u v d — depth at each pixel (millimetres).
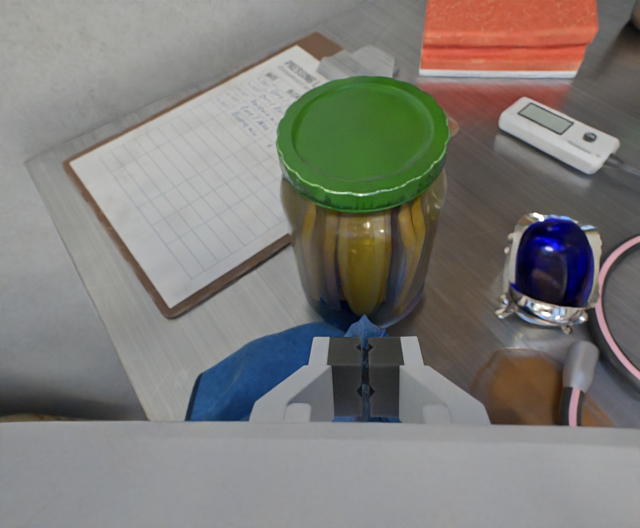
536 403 289
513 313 323
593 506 69
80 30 432
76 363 755
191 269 362
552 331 313
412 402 117
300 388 110
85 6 423
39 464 83
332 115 225
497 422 285
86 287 366
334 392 124
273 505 72
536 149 403
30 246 556
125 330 342
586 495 70
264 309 341
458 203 379
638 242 331
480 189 384
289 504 72
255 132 440
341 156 210
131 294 358
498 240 356
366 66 457
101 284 365
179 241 378
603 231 352
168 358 327
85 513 73
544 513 68
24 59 425
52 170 440
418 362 119
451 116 434
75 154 445
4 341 637
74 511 73
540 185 381
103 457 83
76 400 826
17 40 415
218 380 310
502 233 359
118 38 453
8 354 657
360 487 74
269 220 382
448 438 82
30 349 674
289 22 546
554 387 293
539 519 67
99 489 77
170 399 311
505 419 285
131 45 463
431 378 112
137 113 475
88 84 466
